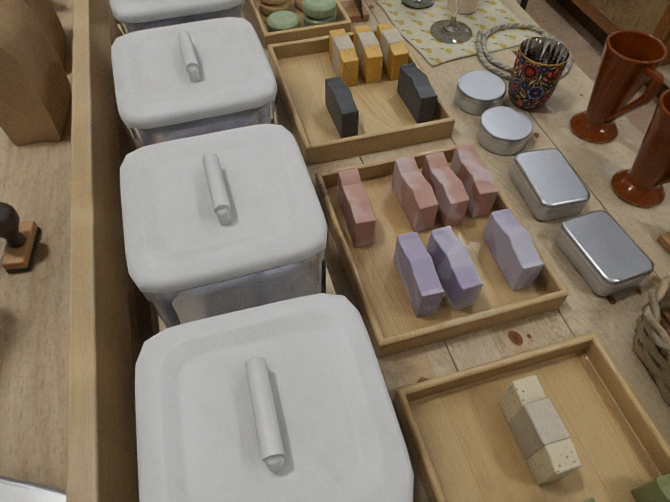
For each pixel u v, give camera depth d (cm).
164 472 21.4
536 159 72.1
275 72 85.5
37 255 53.4
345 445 22.5
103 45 69.4
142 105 35.4
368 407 23.1
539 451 47.5
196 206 30.5
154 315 122.9
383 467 21.6
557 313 61.7
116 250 50.6
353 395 23.6
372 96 84.5
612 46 73.3
